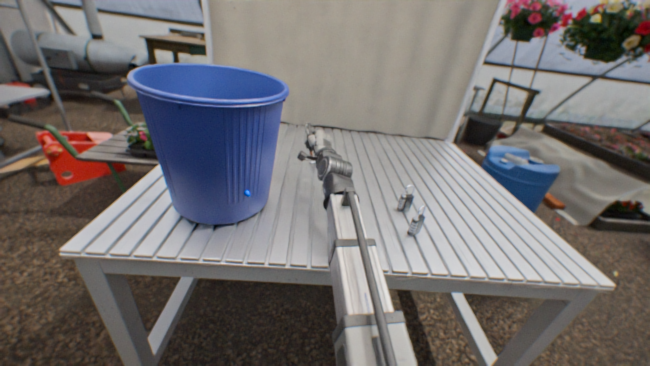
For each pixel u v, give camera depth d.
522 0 2.373
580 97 4.727
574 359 1.208
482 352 0.956
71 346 1.015
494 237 0.724
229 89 0.712
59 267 1.295
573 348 1.254
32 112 2.831
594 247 1.959
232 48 1.158
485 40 1.158
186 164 0.521
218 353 1.050
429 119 1.359
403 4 1.116
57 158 1.760
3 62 3.050
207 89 0.695
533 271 0.629
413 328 1.238
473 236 0.717
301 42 1.153
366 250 0.429
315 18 1.120
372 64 1.220
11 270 1.254
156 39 2.837
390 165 1.047
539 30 2.368
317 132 0.782
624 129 5.397
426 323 1.268
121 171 2.072
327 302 1.299
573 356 1.220
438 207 0.822
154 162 1.478
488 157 1.564
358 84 1.259
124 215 0.626
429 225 0.735
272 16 1.121
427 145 1.301
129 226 0.600
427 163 1.108
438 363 1.118
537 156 2.814
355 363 0.341
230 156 0.525
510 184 1.450
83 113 2.976
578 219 2.263
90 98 3.429
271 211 0.705
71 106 3.112
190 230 0.609
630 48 1.660
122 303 0.645
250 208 0.643
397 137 1.351
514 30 2.487
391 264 0.593
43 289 1.193
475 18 1.146
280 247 0.596
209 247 0.572
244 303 1.243
